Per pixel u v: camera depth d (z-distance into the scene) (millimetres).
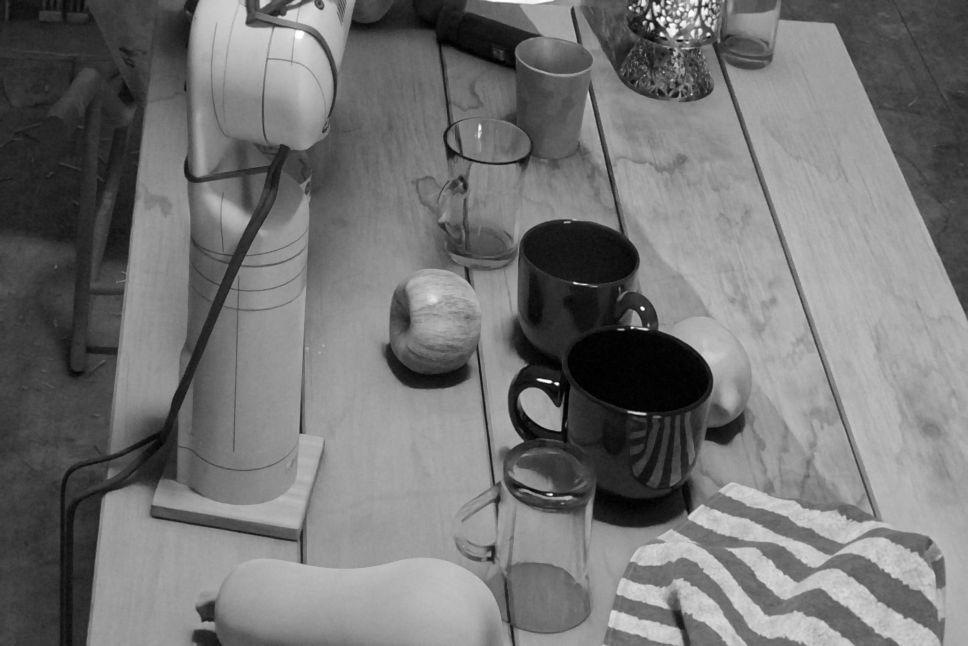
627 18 2575
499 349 2100
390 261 2209
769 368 2120
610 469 1875
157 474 1893
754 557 1826
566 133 2402
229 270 1757
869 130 2541
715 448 2004
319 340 2083
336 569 1680
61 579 1932
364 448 1952
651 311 2028
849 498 1963
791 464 1996
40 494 3329
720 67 2642
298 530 1834
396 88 2509
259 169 1748
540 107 2386
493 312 2151
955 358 2167
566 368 1893
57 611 3121
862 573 1764
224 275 1763
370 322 2116
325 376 2036
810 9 5012
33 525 3268
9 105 4286
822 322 2197
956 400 2108
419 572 1634
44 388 3548
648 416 1850
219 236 1764
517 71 2398
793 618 1758
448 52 2595
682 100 2550
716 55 2677
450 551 1848
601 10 2730
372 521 1870
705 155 2453
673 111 2531
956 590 1873
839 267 2286
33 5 4629
